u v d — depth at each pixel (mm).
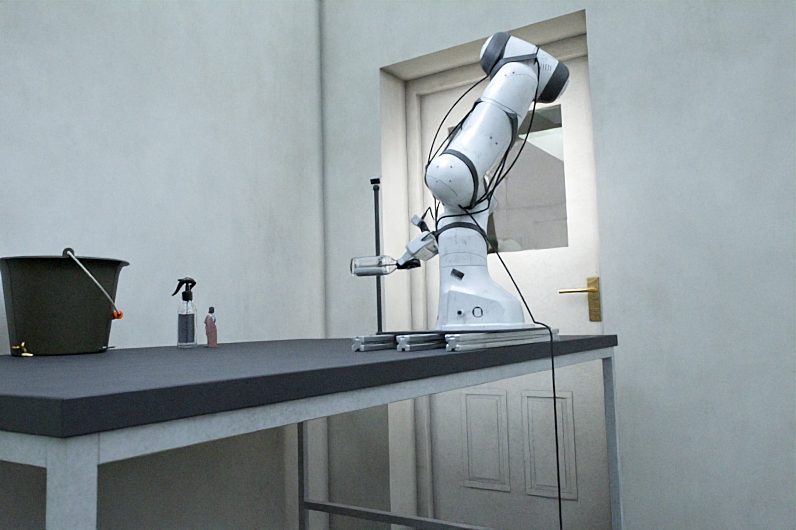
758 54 2104
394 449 2810
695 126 2194
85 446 588
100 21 2169
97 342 1650
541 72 1514
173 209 2355
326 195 3058
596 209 2616
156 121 2323
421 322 2975
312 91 3063
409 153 3070
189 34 2478
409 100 3090
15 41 1931
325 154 3078
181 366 979
